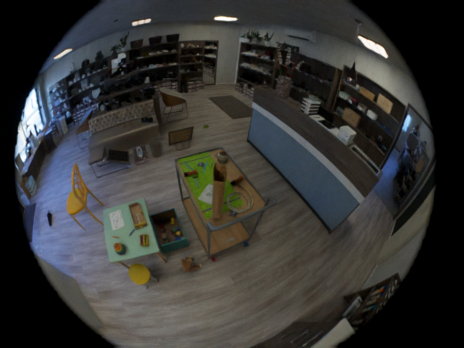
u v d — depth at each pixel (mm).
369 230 1829
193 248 1692
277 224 1986
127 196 2075
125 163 2387
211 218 1120
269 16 2305
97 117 2382
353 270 1386
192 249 1682
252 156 2901
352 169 1384
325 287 1300
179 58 4161
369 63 1626
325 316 974
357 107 2234
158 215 1753
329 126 1634
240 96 5056
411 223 929
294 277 1462
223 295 1319
